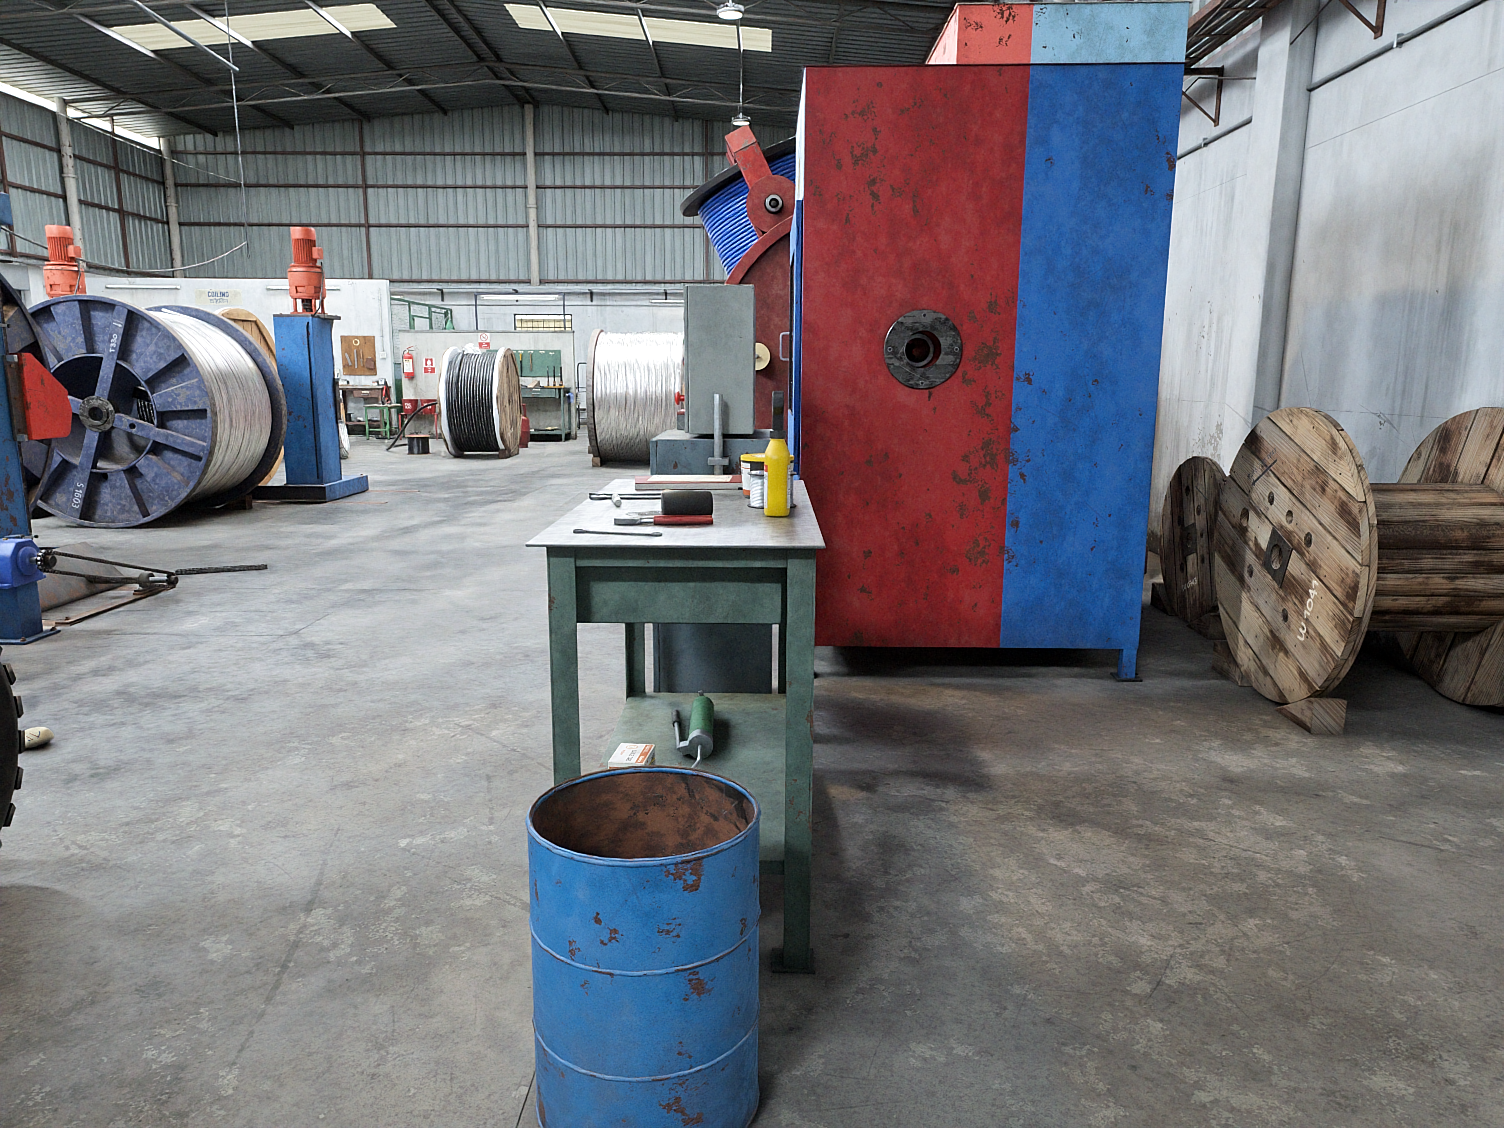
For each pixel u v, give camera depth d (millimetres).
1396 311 4093
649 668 3999
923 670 3984
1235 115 5508
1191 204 6058
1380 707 3570
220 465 7775
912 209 3575
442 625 4665
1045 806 2743
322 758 3068
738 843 1459
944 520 3770
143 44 15981
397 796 2795
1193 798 2800
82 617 4739
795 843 1941
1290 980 1969
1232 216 5526
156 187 21083
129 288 17861
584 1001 1439
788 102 18990
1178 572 4851
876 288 3626
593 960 1422
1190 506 4723
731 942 1472
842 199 3574
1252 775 2962
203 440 7393
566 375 17032
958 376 3675
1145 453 3711
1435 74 3881
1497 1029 1832
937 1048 1764
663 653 3163
